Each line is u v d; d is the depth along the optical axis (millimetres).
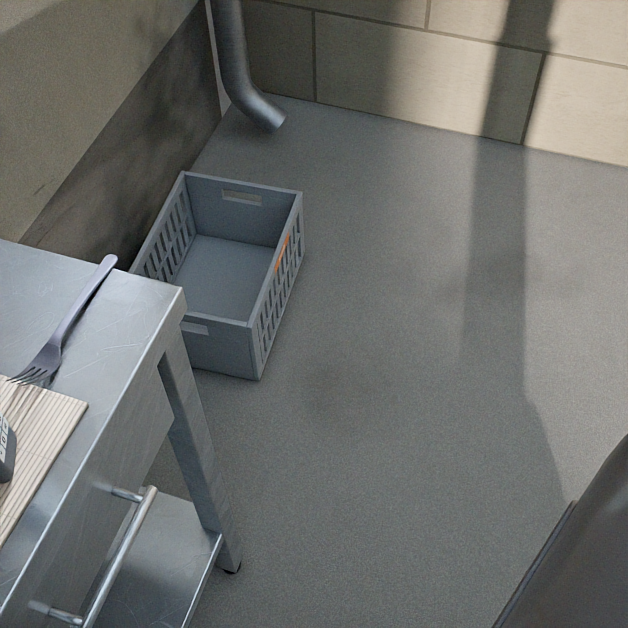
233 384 1749
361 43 2116
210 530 1303
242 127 2265
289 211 1851
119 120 1721
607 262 1960
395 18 2024
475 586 1483
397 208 2072
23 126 1400
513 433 1676
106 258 843
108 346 779
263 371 1769
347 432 1678
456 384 1749
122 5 1616
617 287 1913
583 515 154
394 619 1447
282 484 1607
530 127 2159
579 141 2145
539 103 2089
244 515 1567
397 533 1545
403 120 2279
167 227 1812
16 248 856
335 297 1895
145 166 1897
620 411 1707
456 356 1793
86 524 764
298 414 1704
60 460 705
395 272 1941
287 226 1737
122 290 821
